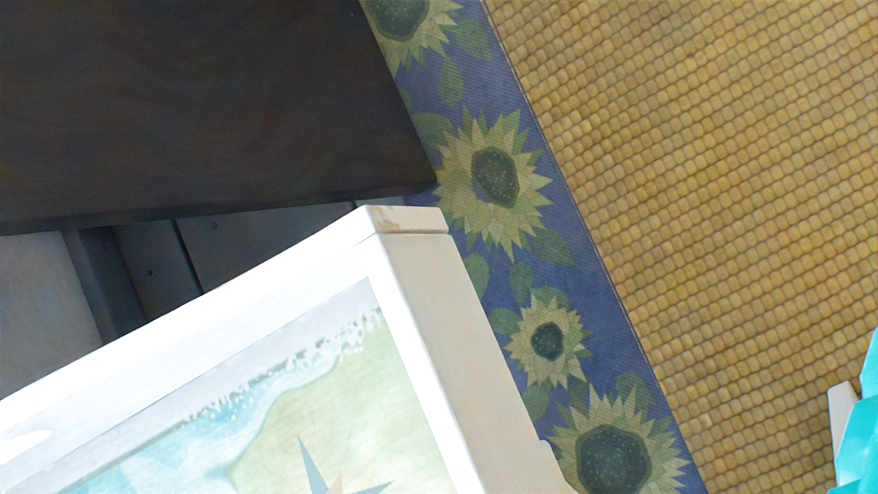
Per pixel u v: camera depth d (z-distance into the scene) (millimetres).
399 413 669
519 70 1159
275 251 1266
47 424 694
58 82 996
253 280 644
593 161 1131
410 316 615
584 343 1133
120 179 993
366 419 677
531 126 1154
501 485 609
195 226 1302
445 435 607
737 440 1080
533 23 1154
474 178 1175
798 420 1061
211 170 1044
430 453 662
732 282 1083
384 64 1203
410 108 1201
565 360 1140
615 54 1124
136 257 1331
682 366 1099
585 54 1135
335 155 1125
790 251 1064
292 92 1126
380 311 674
